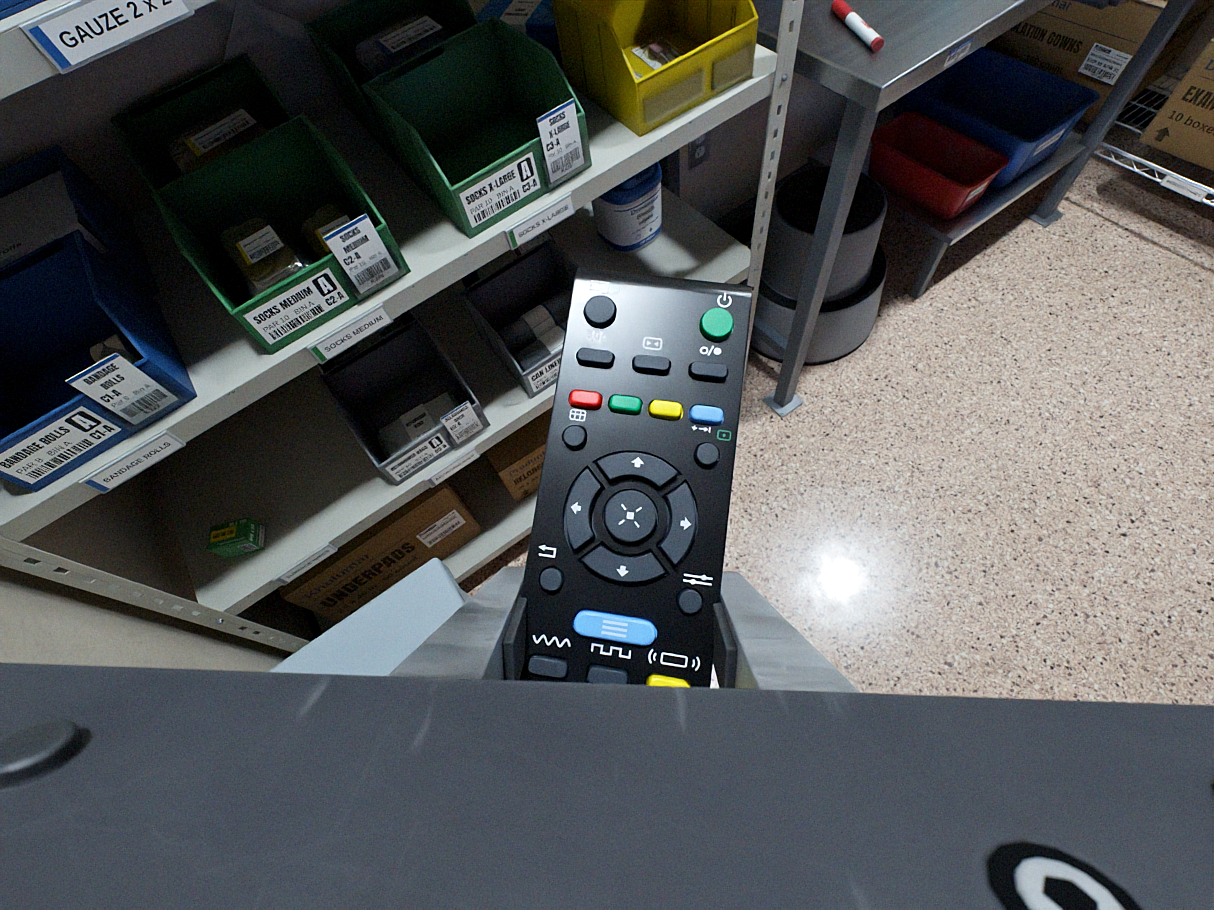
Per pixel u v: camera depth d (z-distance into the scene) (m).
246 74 0.841
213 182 0.714
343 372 1.029
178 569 1.051
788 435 1.569
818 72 0.878
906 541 1.389
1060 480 1.404
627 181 1.066
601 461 0.127
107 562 0.890
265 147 0.721
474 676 0.093
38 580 0.749
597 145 0.806
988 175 1.429
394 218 0.795
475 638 0.105
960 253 1.778
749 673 0.096
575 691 0.056
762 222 1.068
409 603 0.363
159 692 0.056
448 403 1.044
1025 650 1.243
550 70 0.724
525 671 0.122
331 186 0.799
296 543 1.000
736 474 1.537
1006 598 1.297
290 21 0.840
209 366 0.710
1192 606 1.236
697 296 0.136
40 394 0.725
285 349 0.705
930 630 1.289
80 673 0.059
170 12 0.434
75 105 0.792
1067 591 1.286
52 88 0.768
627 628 0.121
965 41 0.841
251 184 0.740
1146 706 0.053
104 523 0.943
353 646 0.355
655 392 0.132
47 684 0.057
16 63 0.410
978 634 1.271
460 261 0.746
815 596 1.360
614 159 0.786
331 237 0.642
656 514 0.128
